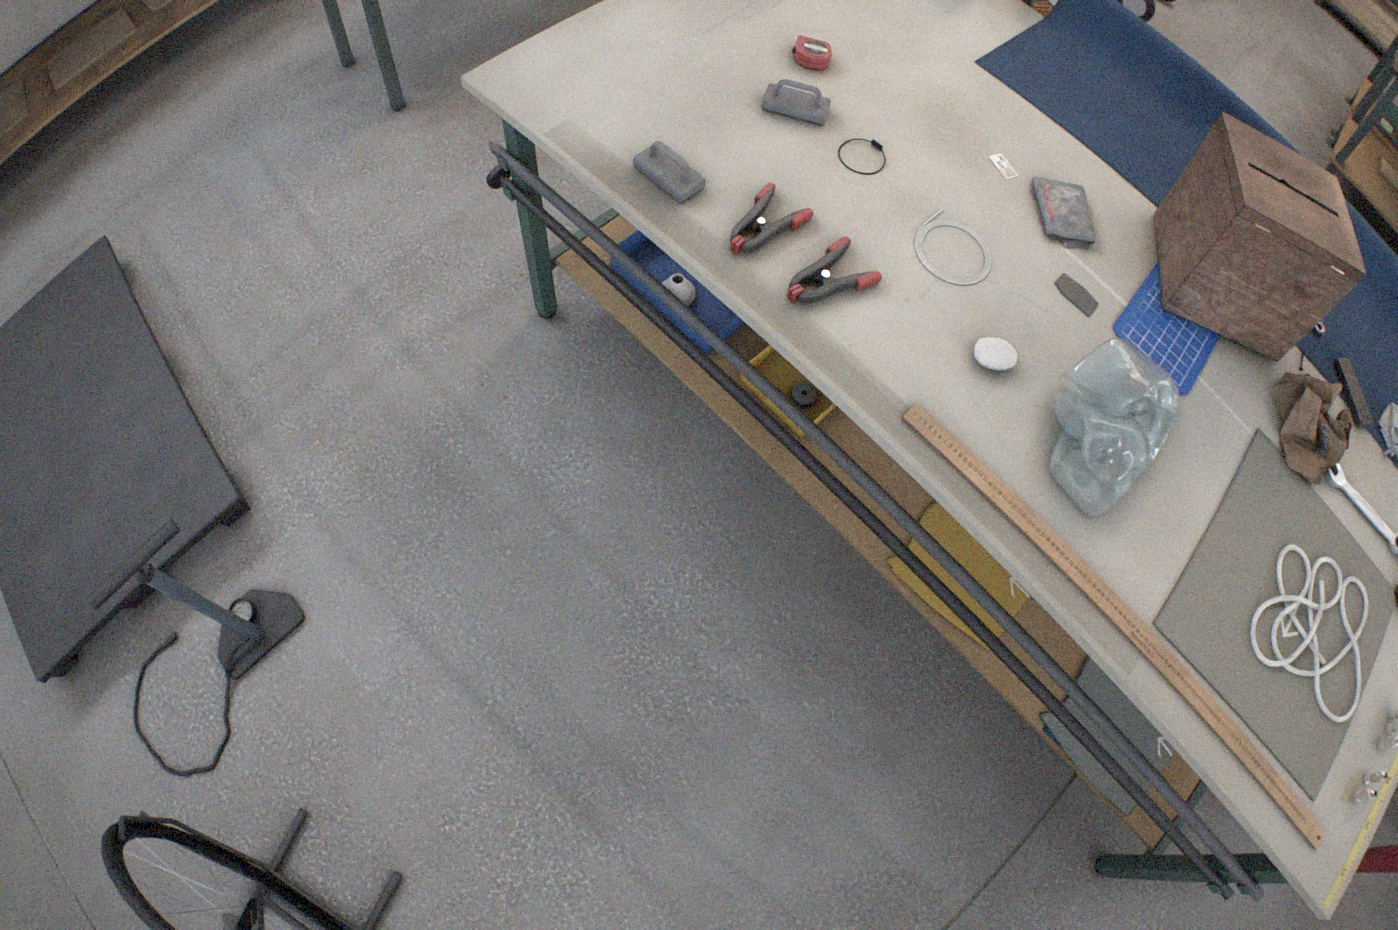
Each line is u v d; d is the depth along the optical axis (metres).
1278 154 1.088
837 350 1.233
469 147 2.465
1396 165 2.546
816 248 1.305
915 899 1.692
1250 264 1.108
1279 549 1.131
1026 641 1.281
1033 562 1.117
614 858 1.720
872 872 1.718
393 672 1.858
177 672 1.820
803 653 1.911
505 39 2.680
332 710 1.814
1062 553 1.116
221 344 2.176
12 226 2.370
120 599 1.747
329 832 1.703
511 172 1.709
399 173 2.421
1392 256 1.285
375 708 1.823
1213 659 1.061
